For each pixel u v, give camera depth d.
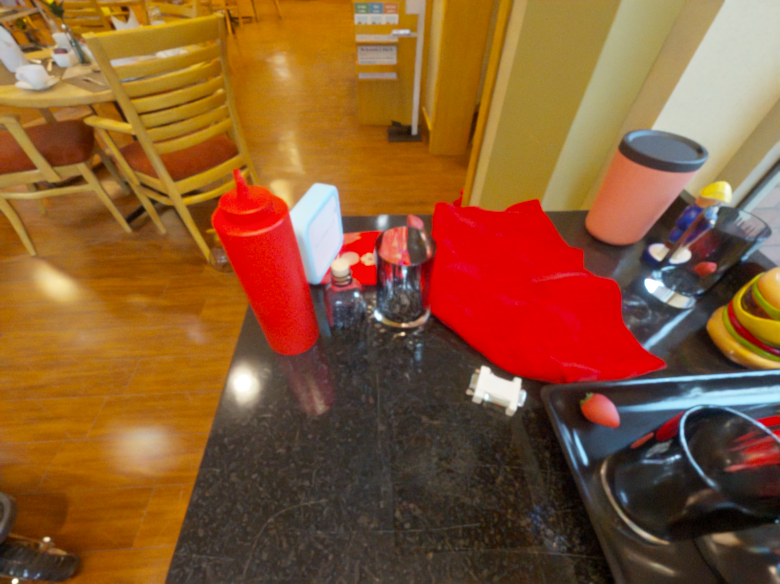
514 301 0.377
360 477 0.270
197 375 1.299
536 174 0.757
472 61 2.113
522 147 0.821
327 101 3.307
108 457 1.098
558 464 0.278
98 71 1.509
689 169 0.369
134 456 1.101
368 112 2.850
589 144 0.647
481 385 0.308
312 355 0.346
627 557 0.229
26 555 0.781
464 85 2.212
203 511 0.254
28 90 1.352
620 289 0.413
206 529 0.246
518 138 0.842
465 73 2.160
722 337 0.337
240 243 0.234
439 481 0.269
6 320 1.468
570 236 0.483
